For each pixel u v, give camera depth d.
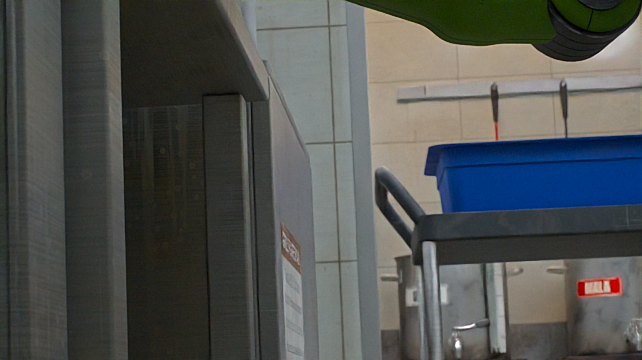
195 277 1.523
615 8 1.336
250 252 1.485
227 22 1.212
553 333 5.015
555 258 3.178
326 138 2.687
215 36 1.253
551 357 5.005
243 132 1.476
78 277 0.799
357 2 1.343
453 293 4.680
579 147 2.835
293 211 1.772
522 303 5.078
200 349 1.513
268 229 1.526
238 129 1.474
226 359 1.445
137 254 1.529
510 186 2.837
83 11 0.818
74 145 0.809
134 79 1.399
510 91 5.162
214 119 1.476
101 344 0.794
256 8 2.725
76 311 0.797
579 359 4.599
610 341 4.648
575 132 5.145
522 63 5.185
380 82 5.201
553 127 5.151
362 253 2.656
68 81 0.813
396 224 3.201
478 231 2.745
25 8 0.713
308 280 1.968
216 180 1.468
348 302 2.647
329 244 2.662
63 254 0.765
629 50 5.172
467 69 5.192
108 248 0.801
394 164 5.161
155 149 1.543
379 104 5.191
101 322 0.795
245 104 1.508
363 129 2.685
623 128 5.138
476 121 5.167
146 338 1.518
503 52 5.193
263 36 2.718
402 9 1.334
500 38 1.349
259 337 1.513
